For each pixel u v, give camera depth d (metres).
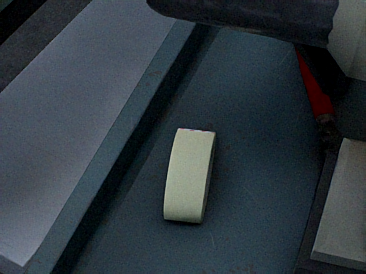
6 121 1.101
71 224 0.435
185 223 0.474
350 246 0.400
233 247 0.466
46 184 1.051
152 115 0.495
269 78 0.529
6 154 1.074
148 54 1.162
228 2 0.277
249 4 0.276
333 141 0.494
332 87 0.439
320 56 0.427
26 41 1.574
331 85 0.439
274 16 0.276
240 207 0.480
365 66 0.272
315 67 0.429
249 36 0.547
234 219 0.476
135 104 0.476
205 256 0.463
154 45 1.171
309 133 0.507
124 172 0.484
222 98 0.520
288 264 0.461
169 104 0.516
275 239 0.469
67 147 1.080
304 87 0.525
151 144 0.501
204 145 0.439
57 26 1.594
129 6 1.209
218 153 0.499
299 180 0.489
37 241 1.008
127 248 0.465
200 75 0.530
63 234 0.432
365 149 0.430
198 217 0.443
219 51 0.540
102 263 0.460
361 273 0.417
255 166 0.494
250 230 0.472
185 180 0.432
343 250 0.401
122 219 0.475
